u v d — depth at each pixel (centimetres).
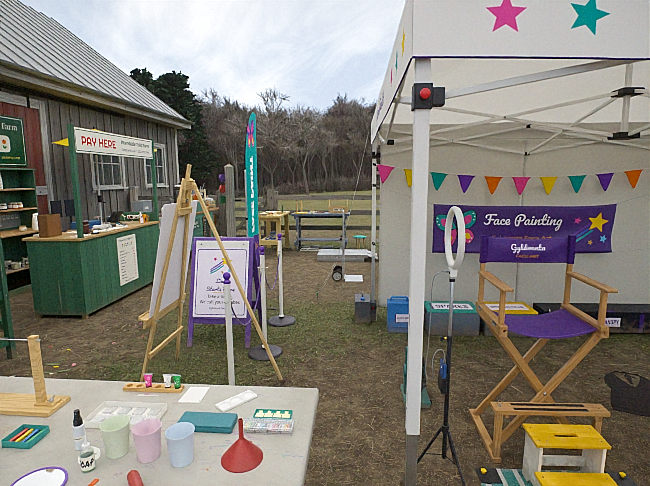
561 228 407.0
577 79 337.0
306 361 336.6
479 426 242.0
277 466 109.1
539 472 187.2
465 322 385.9
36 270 433.3
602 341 370.6
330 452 224.3
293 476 105.3
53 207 623.4
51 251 428.7
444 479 203.1
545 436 191.7
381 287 434.9
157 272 269.3
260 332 295.5
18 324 423.9
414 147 115.5
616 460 214.3
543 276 421.4
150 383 148.5
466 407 267.3
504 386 249.2
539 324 227.3
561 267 418.8
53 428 125.5
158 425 114.9
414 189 117.0
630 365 323.1
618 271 415.3
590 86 344.0
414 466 130.7
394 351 355.3
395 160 414.3
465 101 370.7
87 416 128.4
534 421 250.7
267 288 561.3
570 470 207.7
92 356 347.1
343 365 329.4
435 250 416.1
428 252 426.1
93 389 149.3
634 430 239.6
